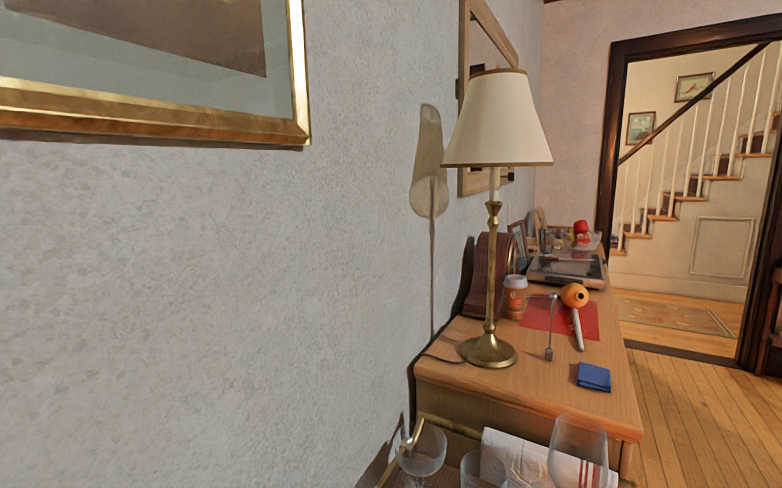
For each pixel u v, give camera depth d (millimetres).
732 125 4005
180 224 350
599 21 2494
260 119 406
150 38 301
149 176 321
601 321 1050
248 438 445
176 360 356
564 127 2727
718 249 3571
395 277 778
